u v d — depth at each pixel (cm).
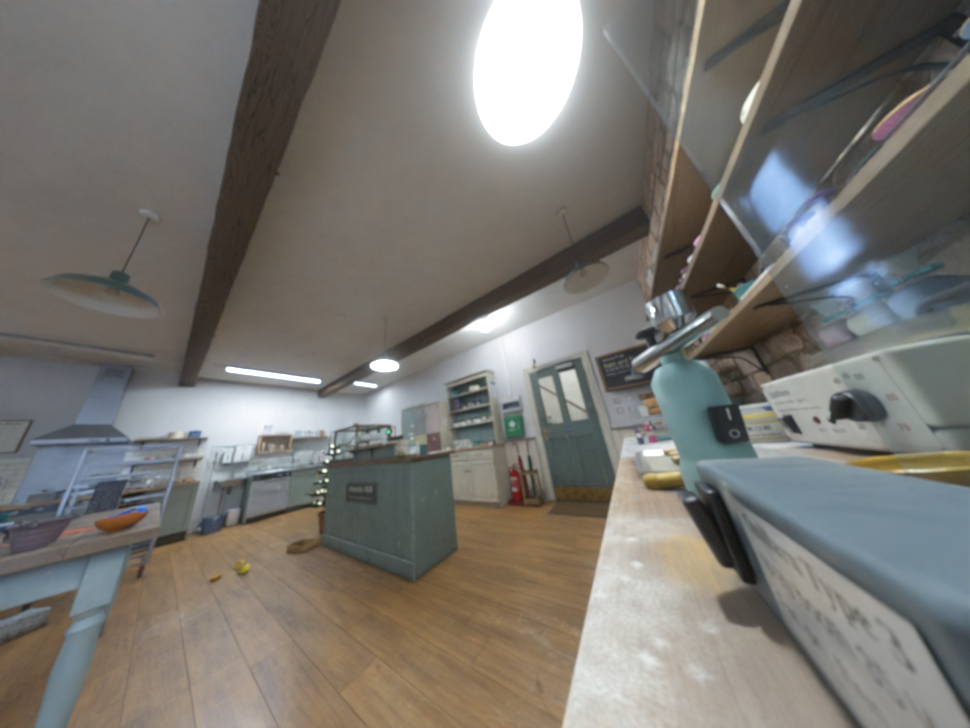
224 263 183.8
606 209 201.0
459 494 352.9
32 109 112.4
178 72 107.2
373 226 190.7
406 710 82.7
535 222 205.1
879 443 23.8
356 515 225.5
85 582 74.4
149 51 101.1
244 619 144.4
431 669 96.8
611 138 151.8
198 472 405.7
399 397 586.1
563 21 66.2
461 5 99.3
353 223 186.2
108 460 340.3
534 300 323.7
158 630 144.1
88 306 142.0
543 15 66.4
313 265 221.3
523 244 227.0
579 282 187.4
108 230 169.4
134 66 104.2
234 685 100.6
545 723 74.1
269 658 112.6
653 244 204.1
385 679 95.0
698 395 16.2
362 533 213.7
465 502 348.9
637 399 277.9
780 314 78.3
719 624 7.6
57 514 203.4
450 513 209.5
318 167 148.1
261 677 102.8
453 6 99.3
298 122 127.5
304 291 253.3
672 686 6.0
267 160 125.5
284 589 173.7
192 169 141.5
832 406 24.8
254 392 499.6
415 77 117.0
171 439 381.2
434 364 525.2
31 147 124.6
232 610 155.4
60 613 179.1
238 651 119.3
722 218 70.7
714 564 10.7
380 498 207.0
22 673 122.5
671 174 84.4
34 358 314.9
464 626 117.4
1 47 96.1
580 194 185.5
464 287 278.8
